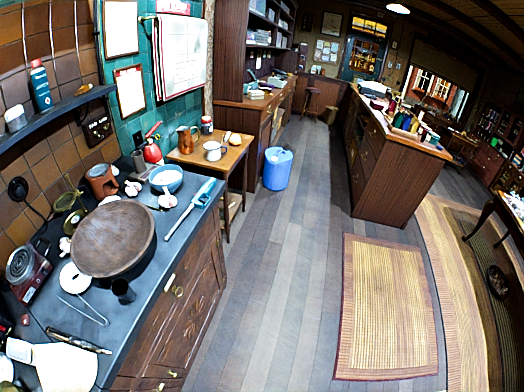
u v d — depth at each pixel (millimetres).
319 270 1436
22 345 130
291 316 1150
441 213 2068
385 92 2796
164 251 475
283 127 3208
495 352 621
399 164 1443
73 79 436
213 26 1169
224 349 945
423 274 1391
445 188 2581
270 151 1989
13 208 307
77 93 435
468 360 689
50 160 438
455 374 644
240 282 1312
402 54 3657
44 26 232
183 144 1093
